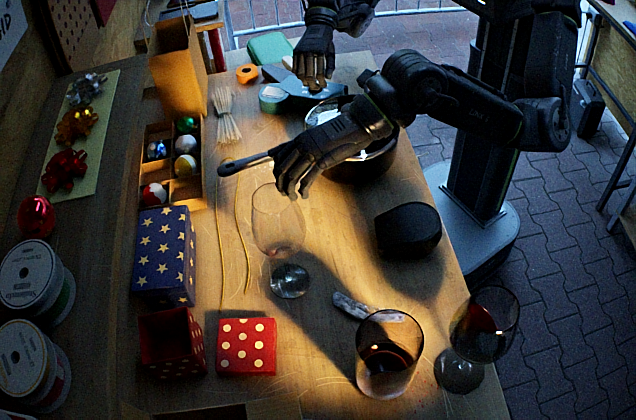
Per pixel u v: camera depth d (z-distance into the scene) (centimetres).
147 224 82.1
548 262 181.3
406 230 82.4
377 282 82.3
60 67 69.6
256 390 71.1
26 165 54.3
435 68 55.4
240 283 83.5
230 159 102.7
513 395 148.8
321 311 79.4
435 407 67.7
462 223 166.0
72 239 46.3
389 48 278.9
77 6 69.6
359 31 114.6
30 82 58.1
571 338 159.5
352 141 58.9
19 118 54.5
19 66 54.2
